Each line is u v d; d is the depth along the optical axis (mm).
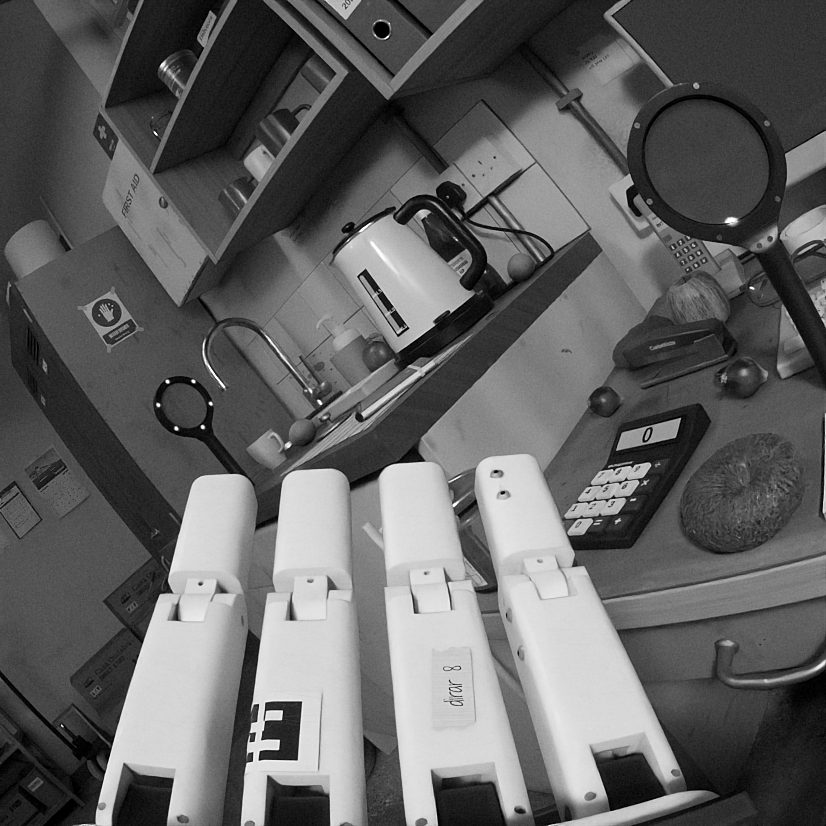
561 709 71
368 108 996
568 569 101
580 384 808
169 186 1222
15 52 1685
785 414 395
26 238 1549
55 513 3448
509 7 637
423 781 61
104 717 2563
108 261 1645
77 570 3429
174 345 1699
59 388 1582
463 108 979
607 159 891
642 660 453
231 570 102
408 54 678
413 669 80
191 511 113
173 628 86
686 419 469
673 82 599
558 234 1023
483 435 675
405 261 863
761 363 492
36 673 2996
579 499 506
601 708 70
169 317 1715
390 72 733
